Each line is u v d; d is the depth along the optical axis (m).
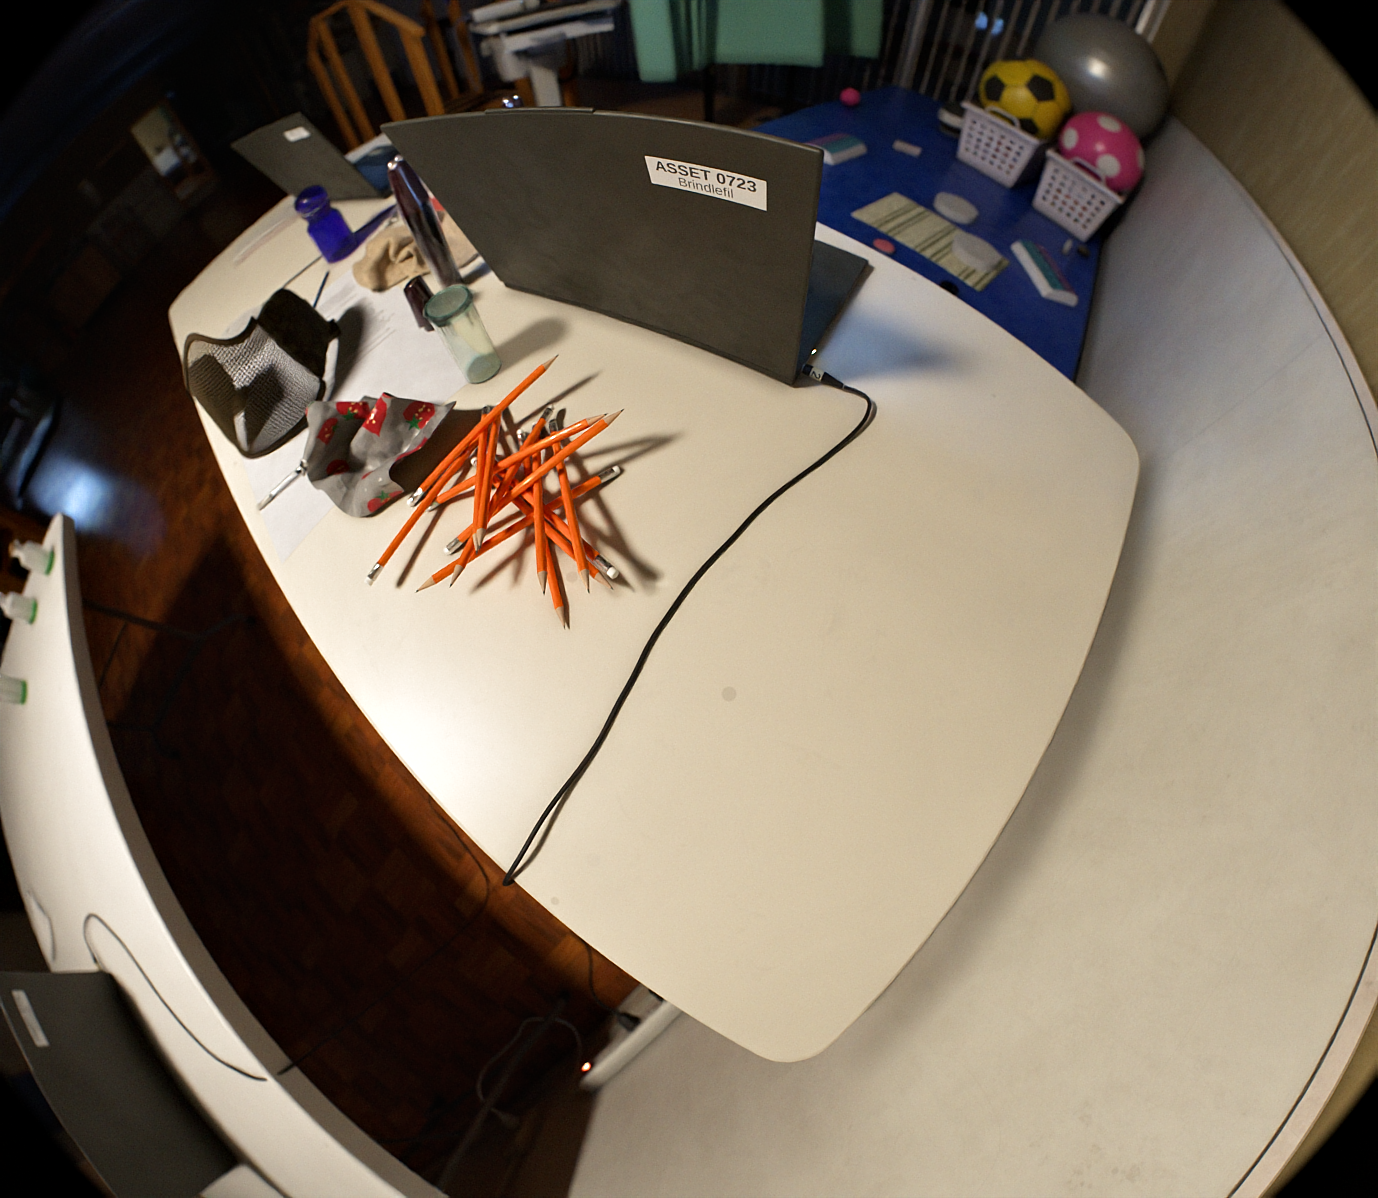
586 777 0.317
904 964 0.271
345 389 0.425
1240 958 0.077
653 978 0.274
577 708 0.331
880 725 0.324
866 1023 0.293
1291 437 0.170
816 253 0.447
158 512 1.244
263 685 1.049
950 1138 0.134
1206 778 0.168
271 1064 0.223
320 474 0.374
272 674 1.058
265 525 0.380
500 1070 0.647
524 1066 0.775
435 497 0.366
